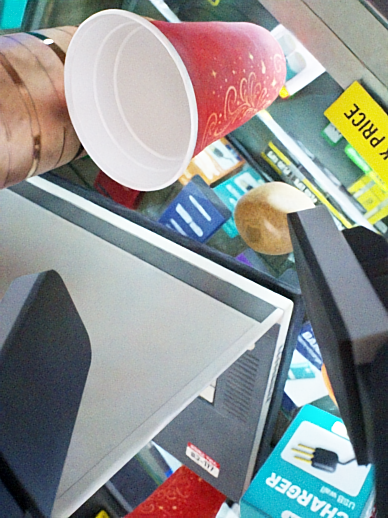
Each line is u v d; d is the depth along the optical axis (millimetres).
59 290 92
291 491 331
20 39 253
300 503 324
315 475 341
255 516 324
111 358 243
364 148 279
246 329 281
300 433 371
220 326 279
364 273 65
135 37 243
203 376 243
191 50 213
